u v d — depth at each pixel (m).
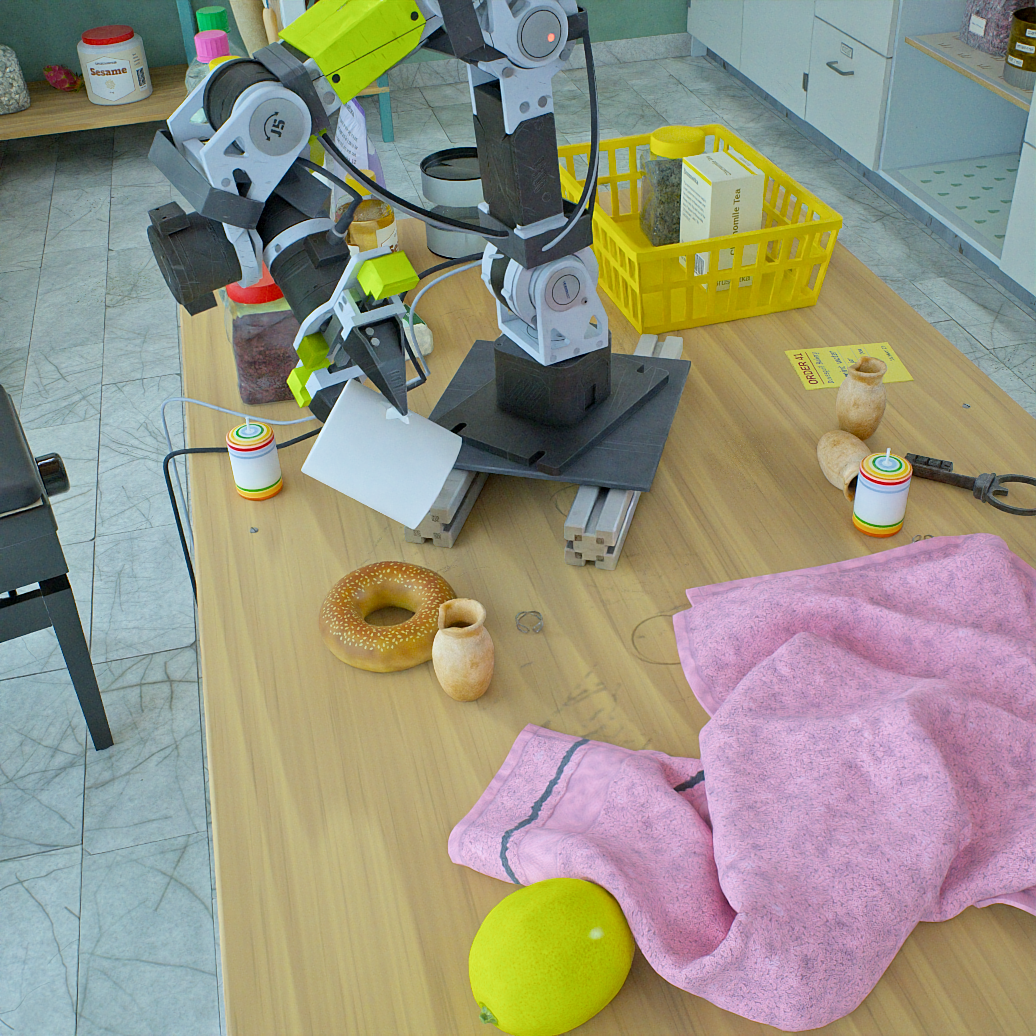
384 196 0.929
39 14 4.079
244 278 0.862
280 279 0.863
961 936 0.707
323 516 1.057
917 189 3.331
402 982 0.699
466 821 0.775
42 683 2.077
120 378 2.890
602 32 4.560
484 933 0.656
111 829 1.822
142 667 2.099
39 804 1.865
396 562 0.944
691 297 1.270
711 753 0.780
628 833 0.745
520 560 0.998
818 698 0.816
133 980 1.618
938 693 0.788
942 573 0.912
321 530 1.041
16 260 3.447
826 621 0.899
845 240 3.328
